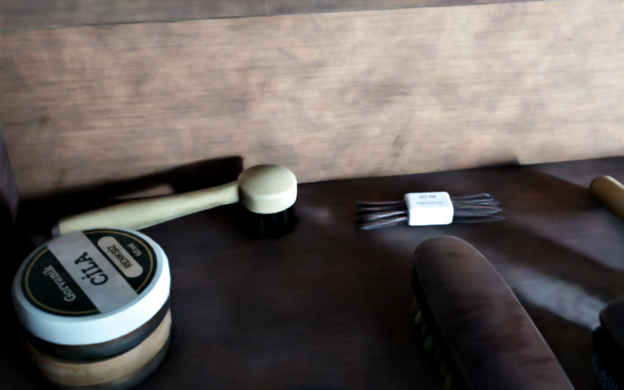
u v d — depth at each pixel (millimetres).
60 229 465
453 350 363
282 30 468
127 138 493
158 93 479
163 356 396
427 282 401
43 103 470
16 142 482
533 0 150
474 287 396
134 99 478
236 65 476
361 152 530
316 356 403
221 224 496
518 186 535
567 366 399
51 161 494
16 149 485
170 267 461
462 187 533
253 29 465
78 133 485
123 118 485
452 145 539
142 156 503
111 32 451
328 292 444
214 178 522
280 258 469
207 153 510
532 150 553
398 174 546
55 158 493
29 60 453
